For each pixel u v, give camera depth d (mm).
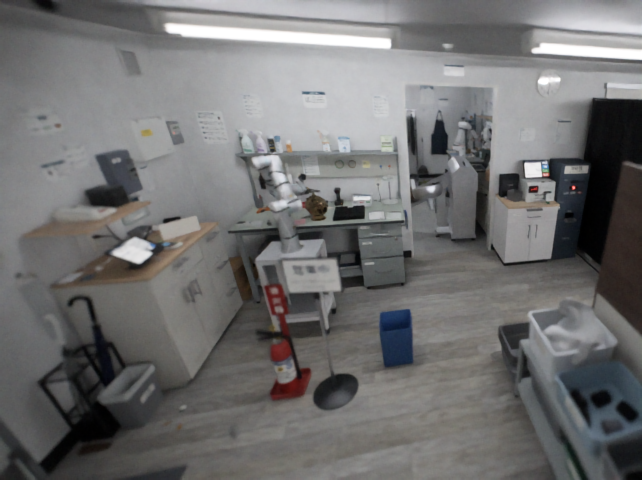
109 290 1960
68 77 2086
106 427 1966
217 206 3443
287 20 1842
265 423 2118
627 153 3368
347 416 2181
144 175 2657
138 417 2035
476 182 4385
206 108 3081
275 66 3081
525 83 3712
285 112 3251
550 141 4073
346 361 2613
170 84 2945
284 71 3113
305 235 3617
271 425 2107
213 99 3066
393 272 3492
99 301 1972
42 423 1797
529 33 1955
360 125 3467
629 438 1400
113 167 2290
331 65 3187
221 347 2707
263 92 3140
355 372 2516
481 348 2793
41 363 1814
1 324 1647
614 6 1371
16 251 1734
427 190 4362
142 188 2538
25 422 1719
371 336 2883
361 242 3267
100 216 1958
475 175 4343
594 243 4071
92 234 2163
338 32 1978
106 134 2333
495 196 4193
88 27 2253
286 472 1856
